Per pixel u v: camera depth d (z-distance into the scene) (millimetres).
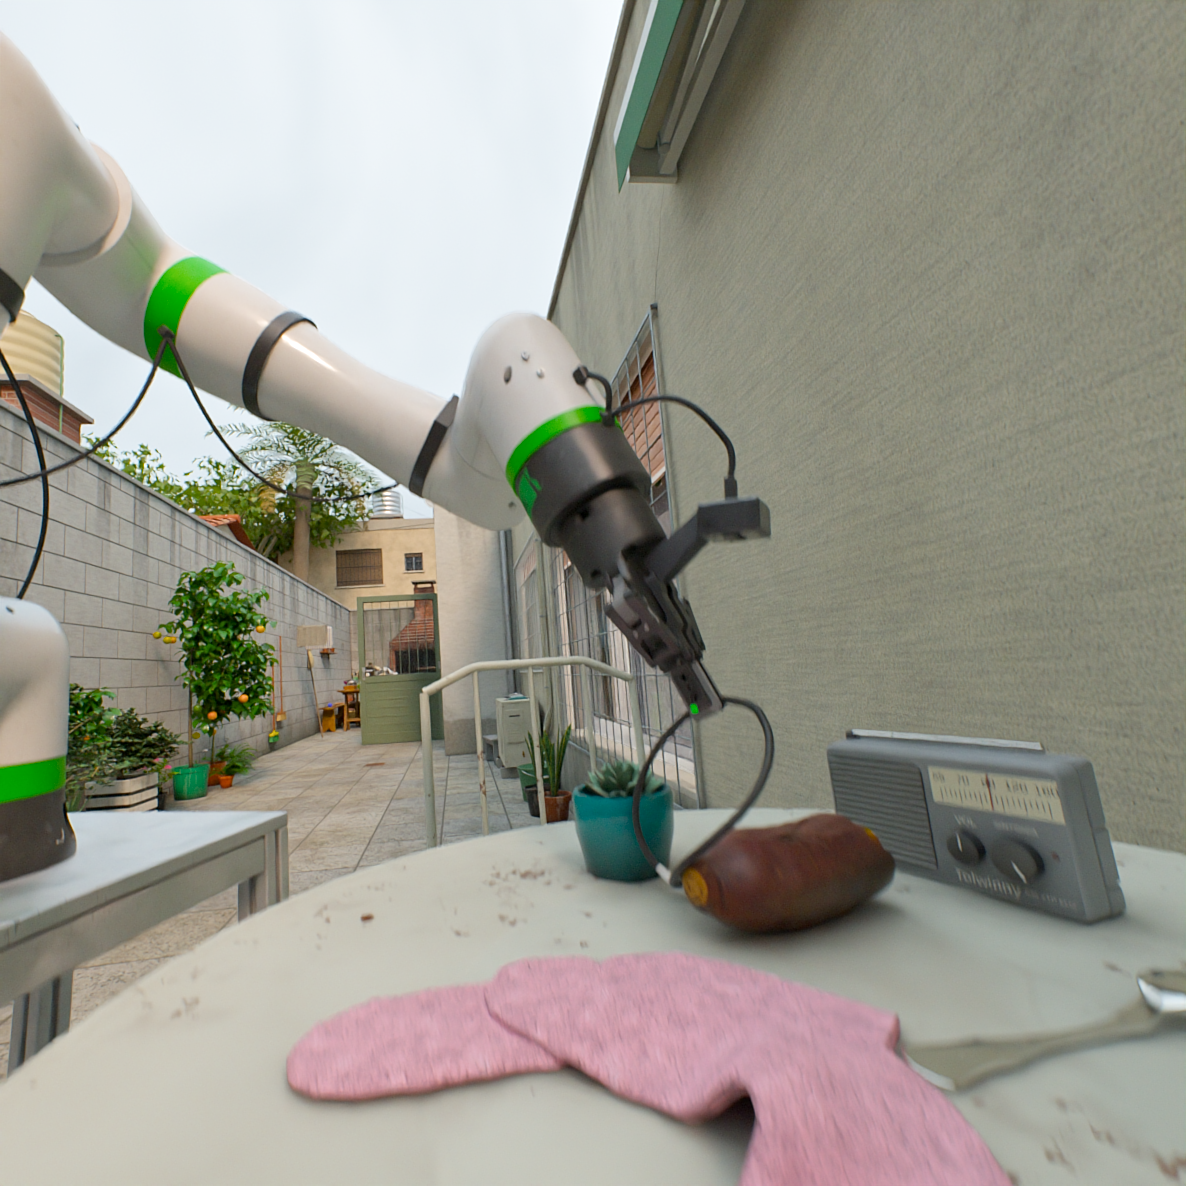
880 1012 263
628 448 463
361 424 593
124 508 4716
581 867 505
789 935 358
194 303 568
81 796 4014
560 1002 273
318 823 3827
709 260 1571
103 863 538
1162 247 606
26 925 425
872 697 1037
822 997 277
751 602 1448
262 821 664
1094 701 680
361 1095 239
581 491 437
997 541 785
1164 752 621
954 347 836
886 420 970
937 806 421
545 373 468
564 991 282
